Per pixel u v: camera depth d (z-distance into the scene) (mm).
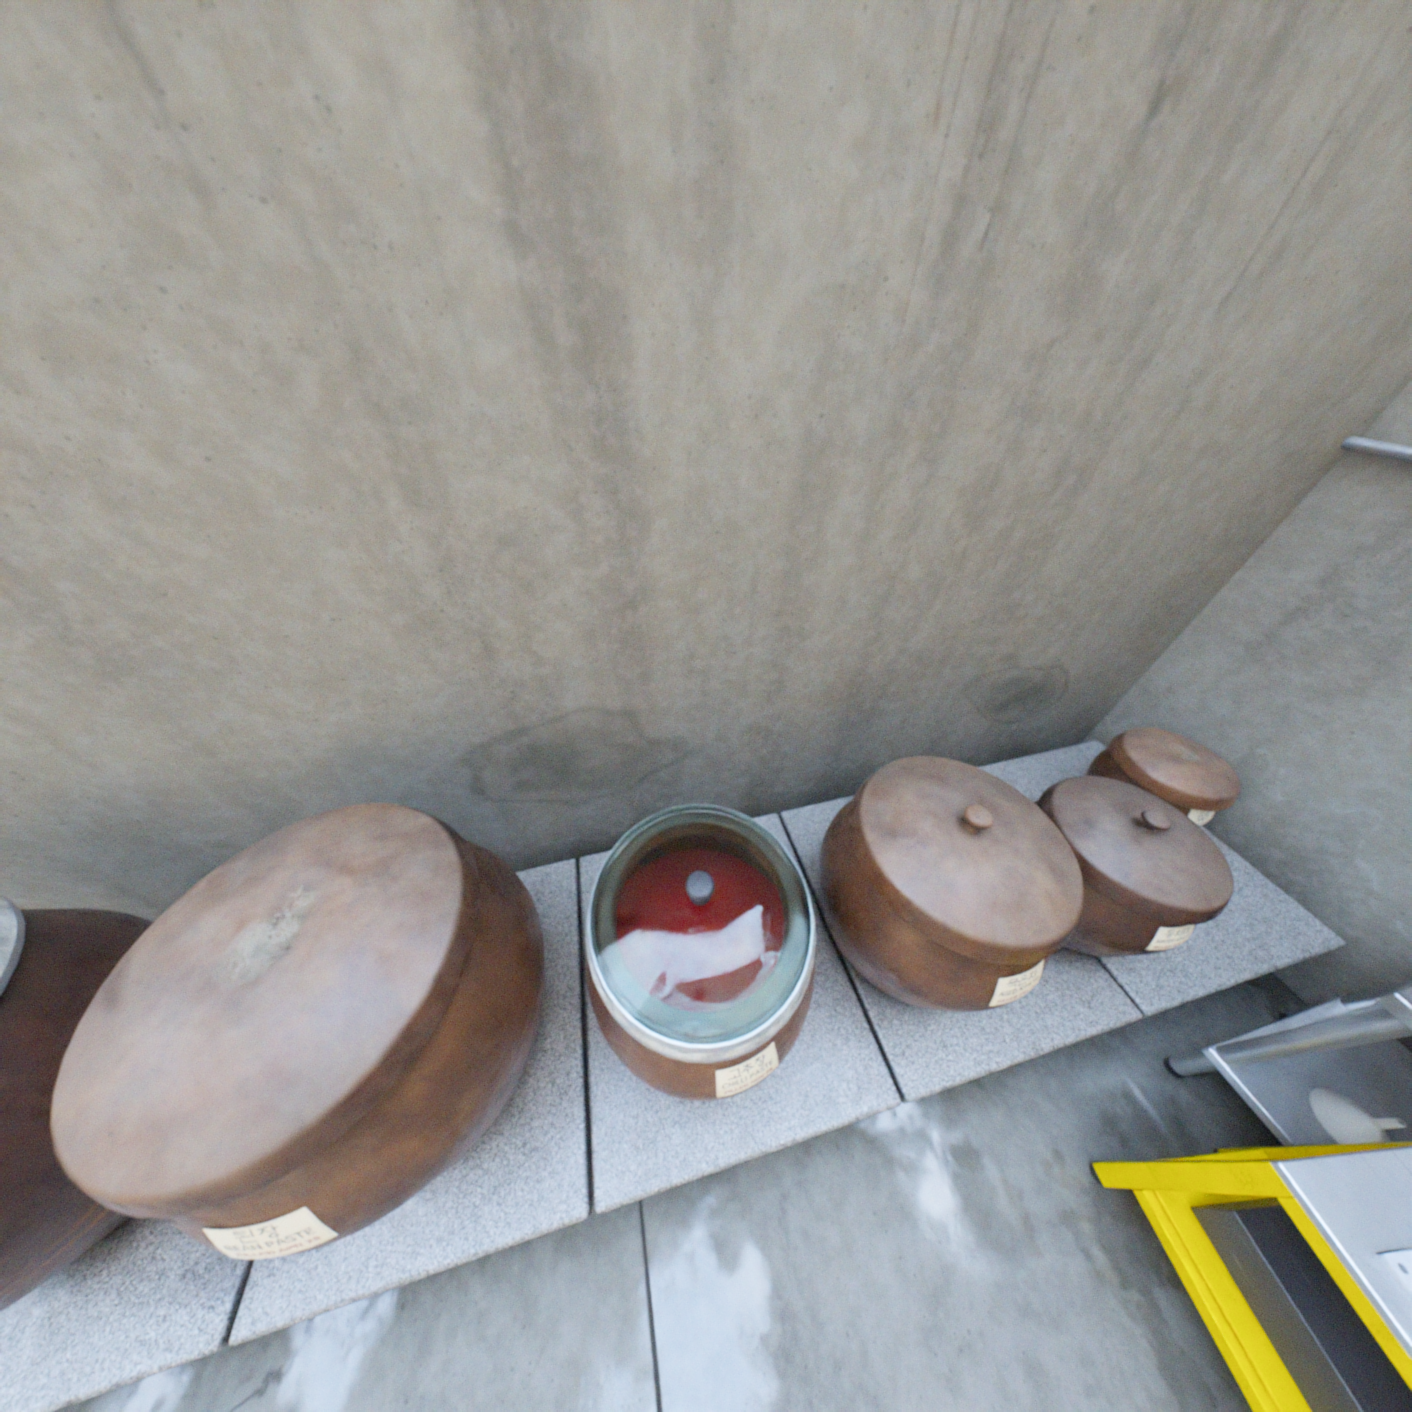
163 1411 742
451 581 678
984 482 784
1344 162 589
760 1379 755
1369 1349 634
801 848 1211
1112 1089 1021
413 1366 770
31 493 501
